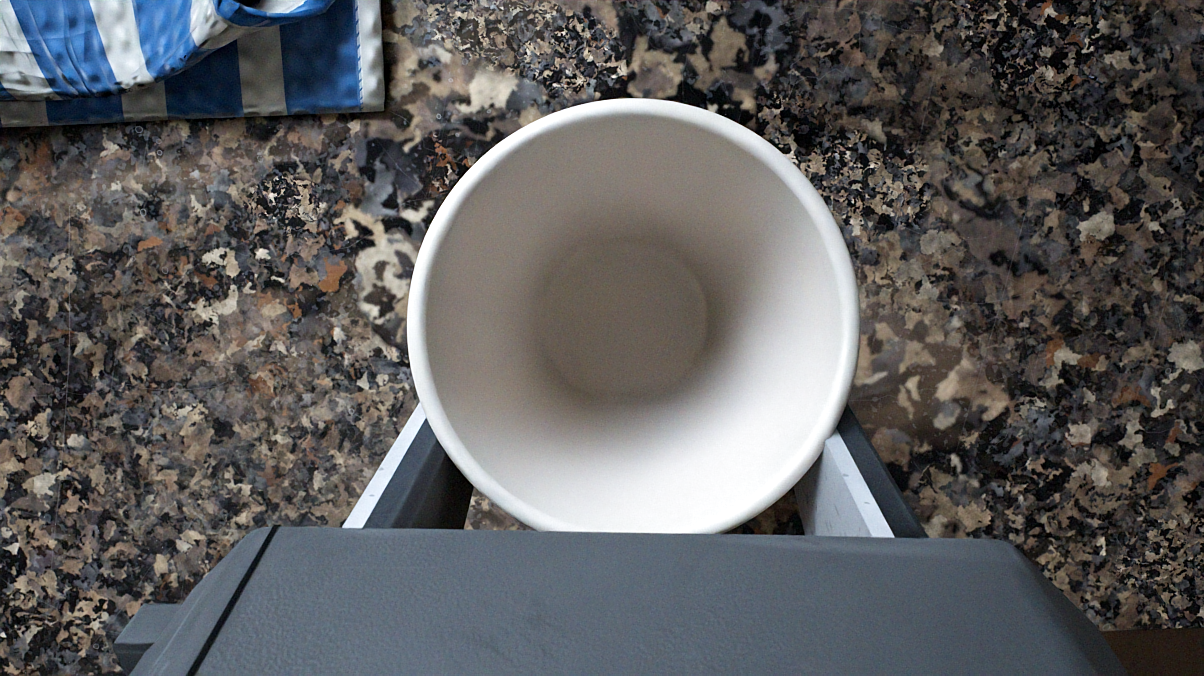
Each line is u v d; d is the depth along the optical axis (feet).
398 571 0.270
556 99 0.701
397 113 0.704
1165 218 0.695
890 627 0.243
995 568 0.265
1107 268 0.698
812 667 0.230
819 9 0.692
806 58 0.694
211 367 0.720
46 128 0.712
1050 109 0.692
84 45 0.668
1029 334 0.703
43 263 0.718
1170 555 0.710
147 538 0.729
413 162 0.706
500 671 0.231
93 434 0.725
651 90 0.698
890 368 0.707
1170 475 0.707
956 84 0.693
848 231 0.701
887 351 0.706
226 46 0.688
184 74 0.694
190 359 0.720
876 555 0.272
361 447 0.721
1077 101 0.691
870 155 0.697
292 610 0.255
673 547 0.277
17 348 0.723
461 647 0.240
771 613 0.249
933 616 0.247
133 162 0.712
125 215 0.714
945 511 0.713
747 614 0.249
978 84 0.692
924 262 0.701
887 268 0.702
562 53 0.698
